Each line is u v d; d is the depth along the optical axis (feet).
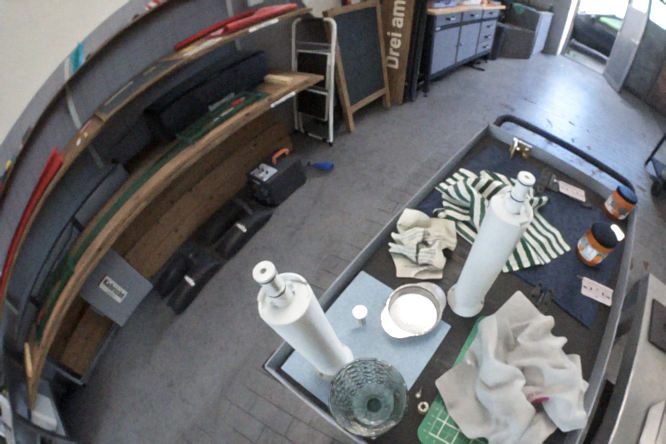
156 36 2.096
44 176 1.170
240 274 4.737
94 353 3.794
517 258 1.738
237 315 4.413
